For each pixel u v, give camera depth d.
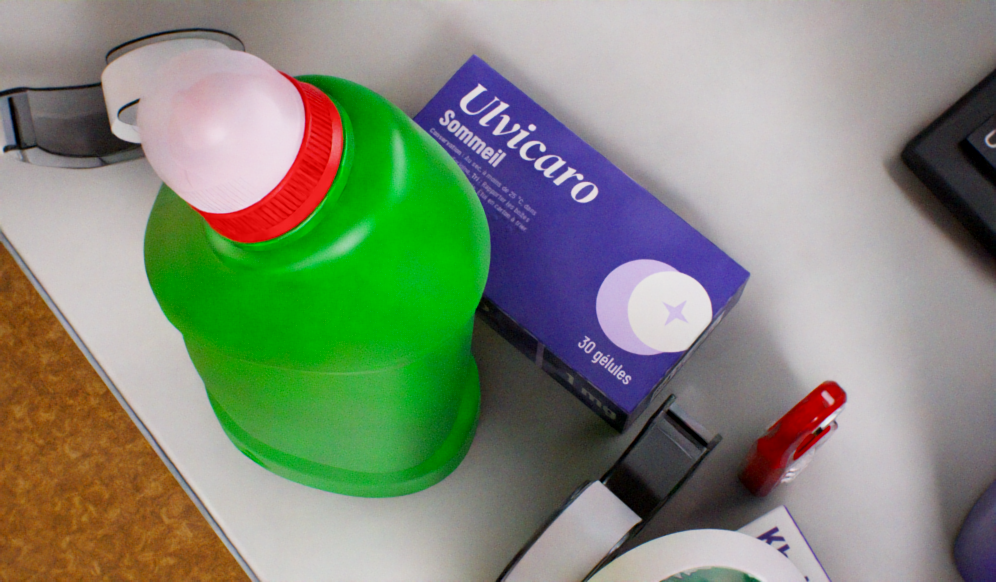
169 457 0.698
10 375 1.645
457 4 0.741
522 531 0.692
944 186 0.714
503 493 0.695
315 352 0.505
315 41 0.737
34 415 1.637
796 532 0.651
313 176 0.459
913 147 0.717
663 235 0.686
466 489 0.696
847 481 0.698
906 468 0.699
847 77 0.736
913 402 0.705
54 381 1.644
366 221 0.465
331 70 0.734
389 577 0.688
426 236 0.479
